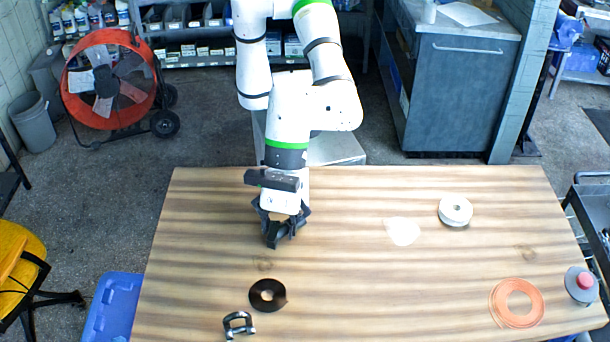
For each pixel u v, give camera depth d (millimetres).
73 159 2556
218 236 1069
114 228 2143
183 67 3393
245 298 939
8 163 2511
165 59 3196
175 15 3153
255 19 1185
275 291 955
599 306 876
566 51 2065
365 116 2872
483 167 1262
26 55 2656
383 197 1171
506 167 1262
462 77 2124
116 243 2070
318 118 956
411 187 1199
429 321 892
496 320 881
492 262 1003
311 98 941
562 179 2428
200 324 886
